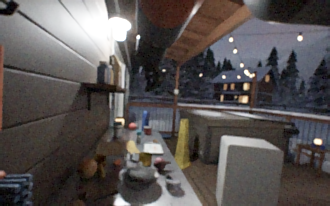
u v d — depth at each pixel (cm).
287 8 20.7
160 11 24.0
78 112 84.6
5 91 36.8
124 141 133.4
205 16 243.7
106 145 120.5
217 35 243.4
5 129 37.5
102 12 125.9
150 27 27.4
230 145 157.1
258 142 169.9
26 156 45.2
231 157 157.6
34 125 48.1
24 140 44.0
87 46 93.8
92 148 113.3
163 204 59.2
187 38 338.1
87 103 99.5
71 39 71.1
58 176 65.4
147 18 26.2
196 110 458.6
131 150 113.3
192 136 374.3
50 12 53.5
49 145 57.2
